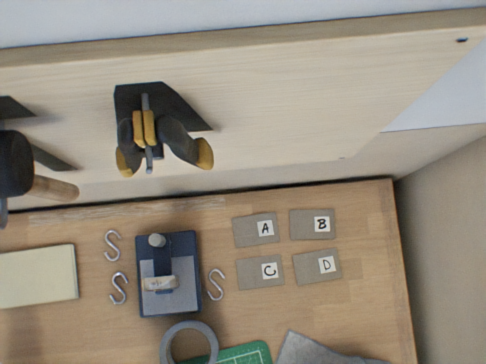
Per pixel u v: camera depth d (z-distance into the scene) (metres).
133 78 0.386
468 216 0.882
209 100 0.454
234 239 1.089
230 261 1.083
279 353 1.053
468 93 0.566
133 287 1.074
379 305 1.073
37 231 1.088
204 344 1.059
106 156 0.631
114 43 0.350
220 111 0.490
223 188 1.095
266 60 0.376
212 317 1.067
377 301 1.074
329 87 0.451
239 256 1.085
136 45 0.350
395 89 0.475
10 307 1.058
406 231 1.202
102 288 1.073
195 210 1.097
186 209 1.097
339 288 1.077
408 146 0.829
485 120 0.704
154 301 1.041
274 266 1.080
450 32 0.357
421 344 1.173
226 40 0.351
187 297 1.043
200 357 1.053
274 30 0.352
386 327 1.067
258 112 0.506
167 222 1.093
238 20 0.343
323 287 1.077
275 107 0.495
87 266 1.079
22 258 1.070
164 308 1.039
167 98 0.437
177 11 0.323
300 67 0.396
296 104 0.491
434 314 1.077
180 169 0.760
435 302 1.066
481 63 0.474
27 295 1.060
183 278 1.048
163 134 0.403
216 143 0.618
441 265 1.017
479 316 0.876
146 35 0.352
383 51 0.380
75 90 0.399
